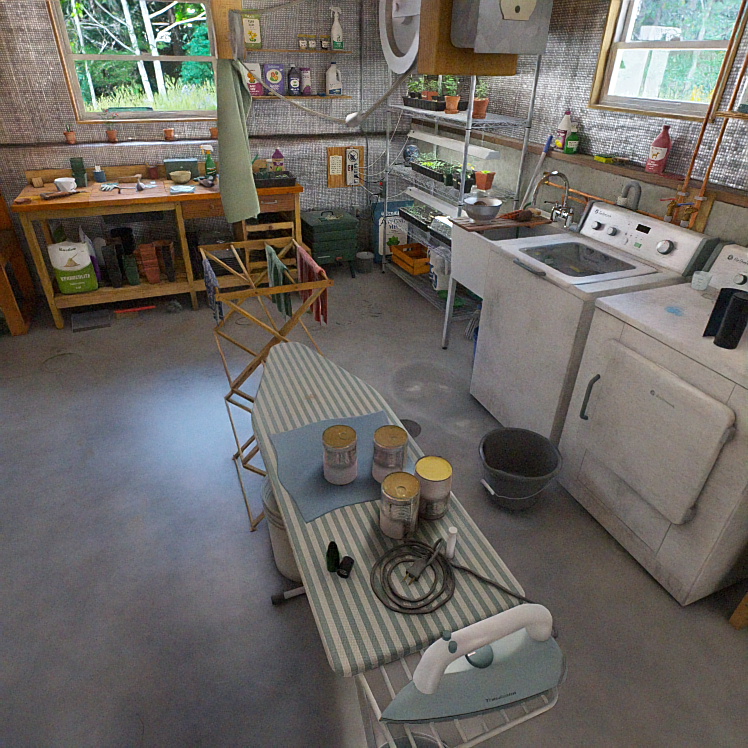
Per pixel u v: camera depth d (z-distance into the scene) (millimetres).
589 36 2823
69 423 2714
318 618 855
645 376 1757
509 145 3457
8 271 3920
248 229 3789
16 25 3375
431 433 2697
